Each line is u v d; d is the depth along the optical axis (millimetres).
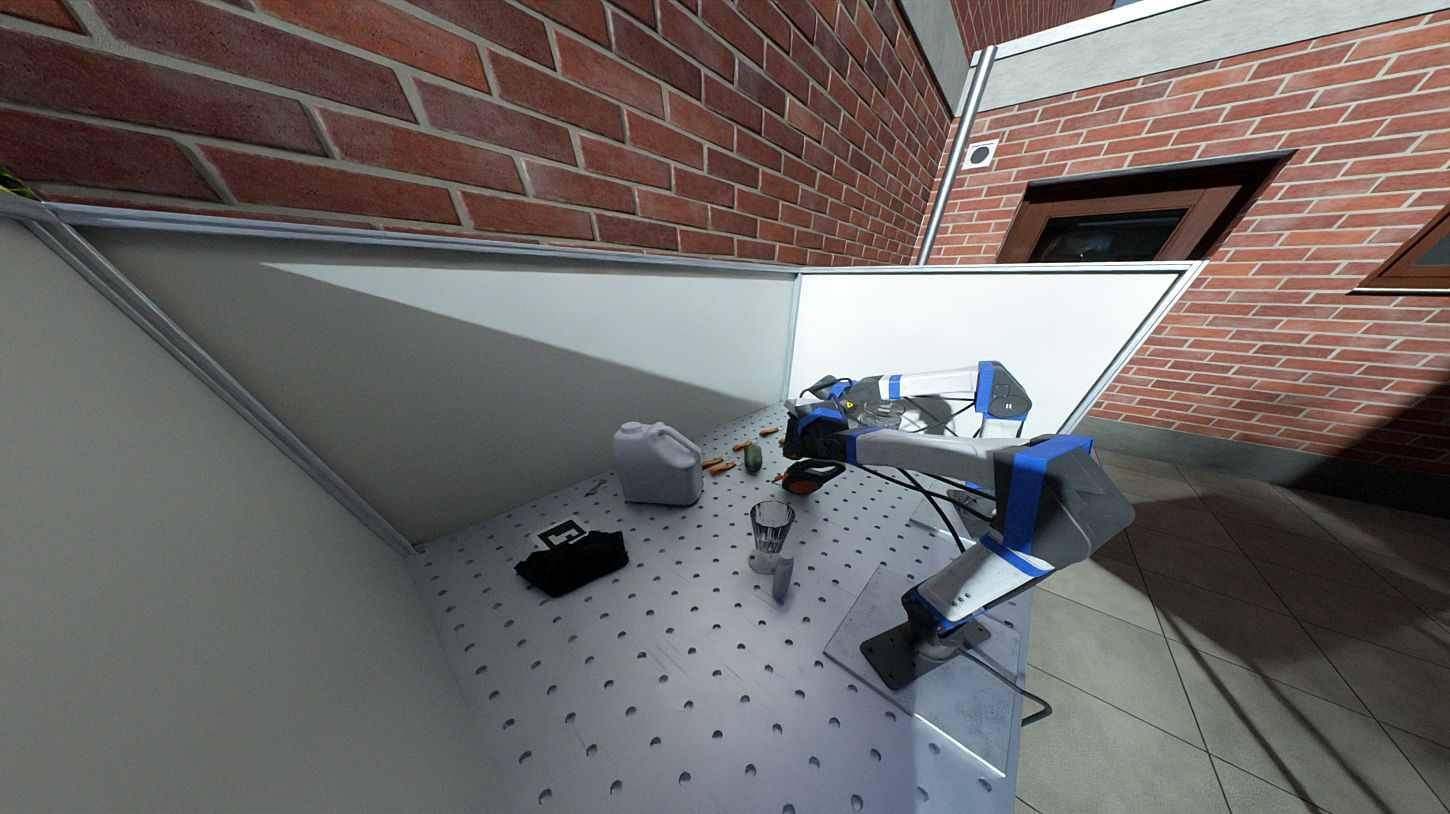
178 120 368
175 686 150
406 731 274
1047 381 915
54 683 118
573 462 846
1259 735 864
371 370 509
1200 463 2142
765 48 876
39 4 304
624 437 687
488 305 580
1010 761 376
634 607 547
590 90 635
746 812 337
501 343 619
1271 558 1442
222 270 384
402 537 630
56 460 174
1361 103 1346
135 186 365
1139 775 788
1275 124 1466
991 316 922
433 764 275
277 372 444
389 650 342
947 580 393
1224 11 1407
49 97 320
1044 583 1299
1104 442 2374
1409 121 1313
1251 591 1280
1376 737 864
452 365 579
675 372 971
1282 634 1121
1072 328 834
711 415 1186
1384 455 1729
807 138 1135
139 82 347
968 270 889
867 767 370
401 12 447
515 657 472
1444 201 1348
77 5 315
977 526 720
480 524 727
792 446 646
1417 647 1087
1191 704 926
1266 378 1825
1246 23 1393
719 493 849
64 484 169
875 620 522
